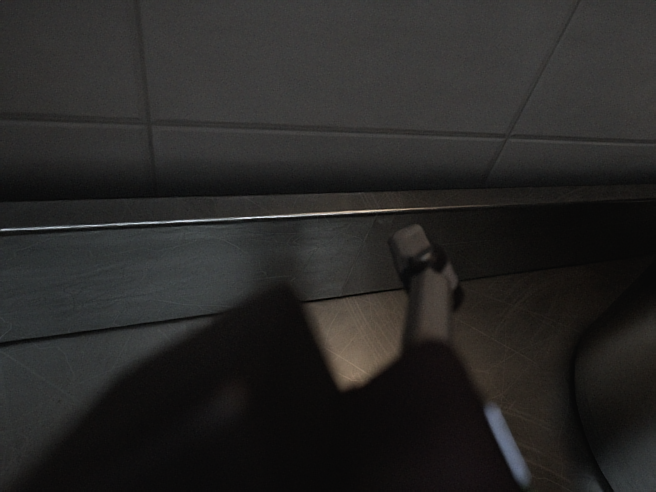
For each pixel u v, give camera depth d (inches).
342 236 9.40
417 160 10.26
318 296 10.66
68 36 6.12
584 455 10.07
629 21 9.56
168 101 7.25
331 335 10.27
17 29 5.86
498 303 12.51
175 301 8.98
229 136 8.09
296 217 8.56
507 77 9.46
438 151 10.30
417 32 7.96
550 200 11.59
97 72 6.57
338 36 7.49
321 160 9.25
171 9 6.33
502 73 9.33
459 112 9.67
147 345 8.90
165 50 6.69
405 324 3.44
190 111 7.50
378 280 11.10
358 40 7.67
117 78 6.73
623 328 10.04
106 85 6.74
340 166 9.55
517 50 9.04
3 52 5.99
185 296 8.98
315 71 7.79
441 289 4.06
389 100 8.79
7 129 6.68
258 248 8.75
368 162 9.76
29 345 8.27
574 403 10.95
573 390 11.21
